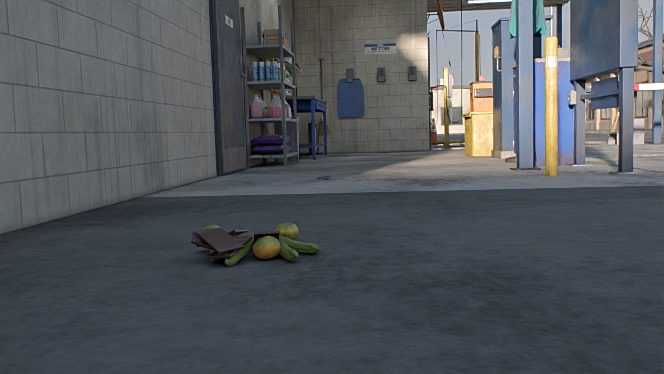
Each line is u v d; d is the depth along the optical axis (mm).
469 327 1136
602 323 1135
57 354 1059
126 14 3776
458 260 1721
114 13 3605
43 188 2805
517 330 1111
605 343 1031
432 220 2501
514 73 6252
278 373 944
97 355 1048
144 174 4001
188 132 4937
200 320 1230
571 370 921
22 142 2649
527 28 5241
